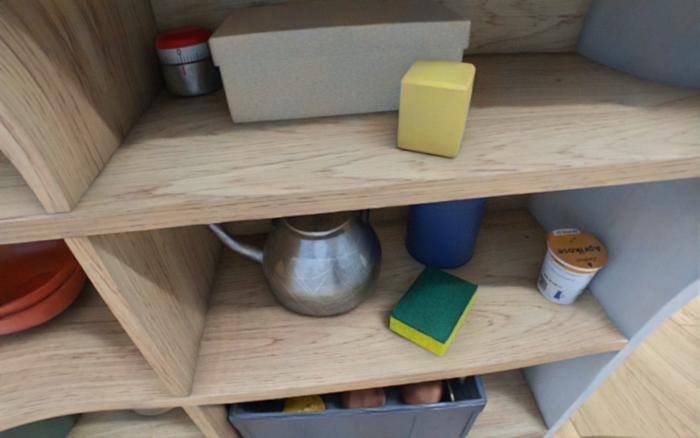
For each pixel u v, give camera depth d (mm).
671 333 853
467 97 229
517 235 570
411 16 299
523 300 474
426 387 594
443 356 420
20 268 517
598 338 421
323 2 374
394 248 561
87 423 641
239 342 448
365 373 409
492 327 446
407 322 420
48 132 213
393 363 416
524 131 284
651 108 310
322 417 500
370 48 288
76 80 245
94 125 265
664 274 366
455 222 466
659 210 363
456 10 418
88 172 254
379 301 484
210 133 310
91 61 264
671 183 350
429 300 442
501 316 457
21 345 455
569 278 431
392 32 282
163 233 375
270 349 438
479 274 512
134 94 335
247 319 473
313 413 503
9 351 450
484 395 508
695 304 915
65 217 231
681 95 324
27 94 201
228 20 327
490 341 431
